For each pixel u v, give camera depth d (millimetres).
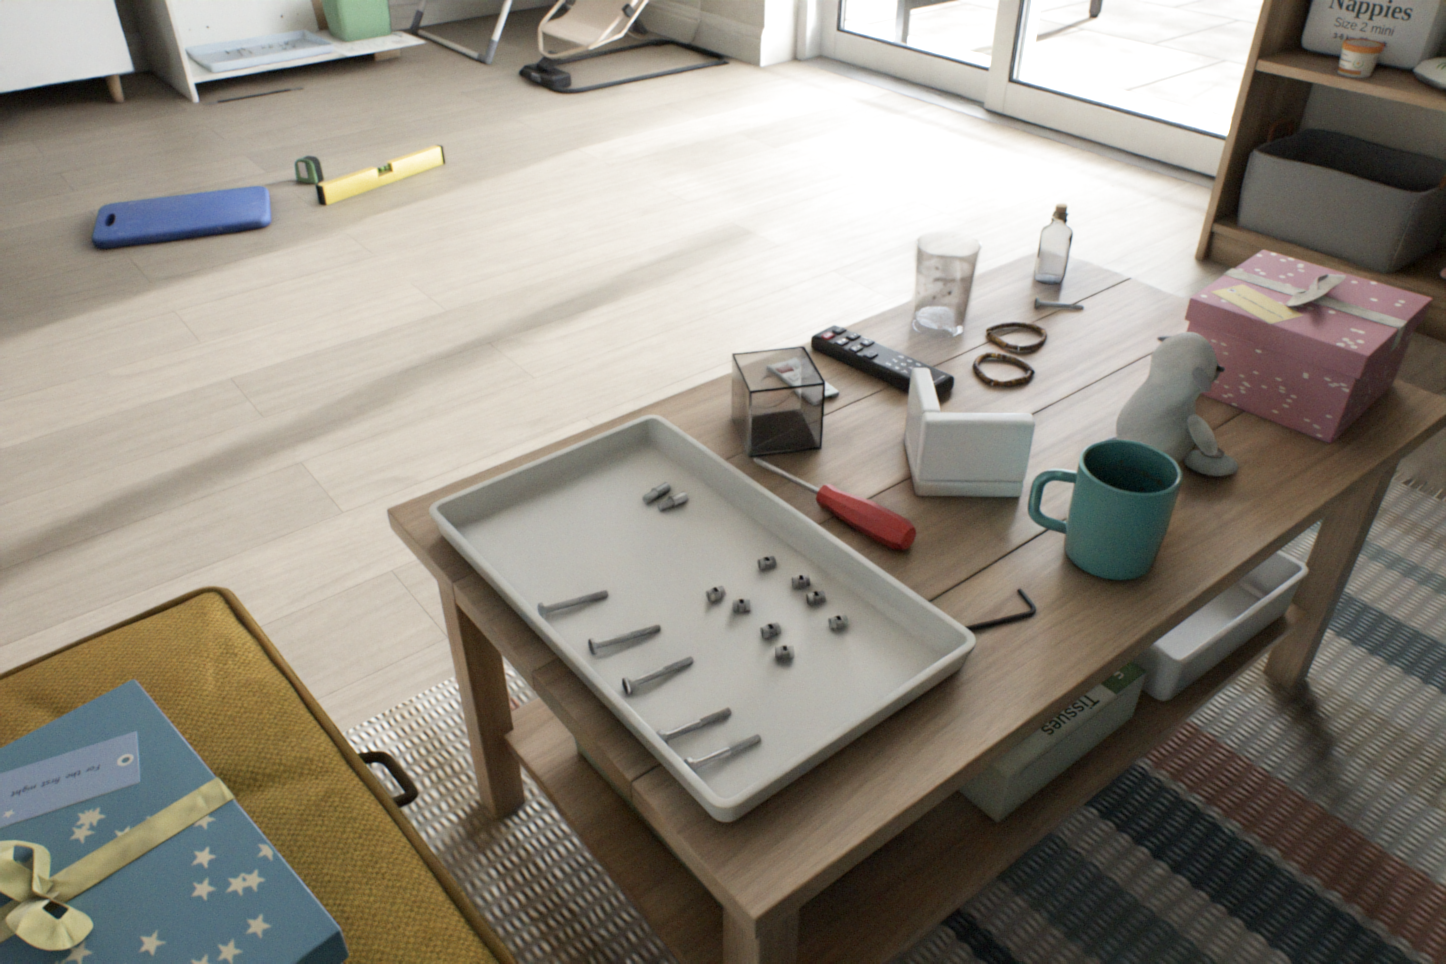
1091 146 3097
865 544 969
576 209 2750
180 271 2459
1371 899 1138
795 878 692
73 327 2236
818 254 2512
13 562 1615
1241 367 1131
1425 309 1129
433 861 738
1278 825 1214
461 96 3571
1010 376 1212
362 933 683
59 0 3272
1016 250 2524
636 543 966
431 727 1340
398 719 1351
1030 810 1083
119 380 2056
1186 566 941
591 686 813
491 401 1984
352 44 3838
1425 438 1134
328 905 699
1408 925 1113
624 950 1097
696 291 2356
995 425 977
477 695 1115
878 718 784
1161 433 1022
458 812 1236
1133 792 1252
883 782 754
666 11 4166
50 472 1807
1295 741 1313
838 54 3853
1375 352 1046
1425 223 2161
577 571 935
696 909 996
